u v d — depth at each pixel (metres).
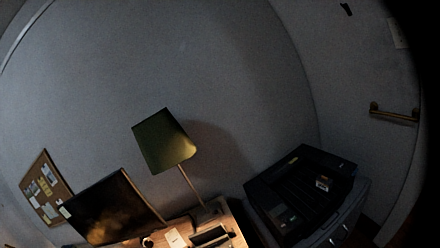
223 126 0.639
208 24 0.513
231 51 0.552
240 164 0.693
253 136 0.660
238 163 0.691
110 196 0.442
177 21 0.504
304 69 0.575
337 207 0.307
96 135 0.614
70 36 0.466
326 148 0.657
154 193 0.707
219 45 0.544
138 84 0.571
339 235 0.307
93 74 0.540
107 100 0.578
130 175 0.674
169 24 0.506
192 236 0.448
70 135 0.603
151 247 0.558
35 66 0.474
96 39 0.494
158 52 0.540
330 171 0.378
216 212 0.577
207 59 0.559
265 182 0.577
